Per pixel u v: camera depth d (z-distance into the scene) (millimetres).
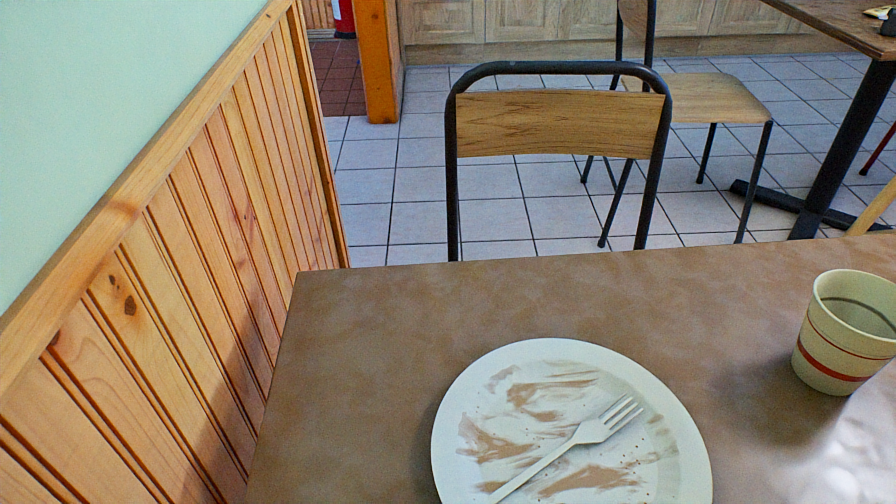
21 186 281
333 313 564
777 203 1905
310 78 853
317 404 478
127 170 371
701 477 404
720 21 2877
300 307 572
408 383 493
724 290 578
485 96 875
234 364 549
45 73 301
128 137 379
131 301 376
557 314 556
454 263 622
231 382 543
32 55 291
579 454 431
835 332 430
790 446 437
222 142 541
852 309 481
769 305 560
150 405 394
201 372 476
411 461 434
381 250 1786
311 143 903
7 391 248
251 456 585
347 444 447
